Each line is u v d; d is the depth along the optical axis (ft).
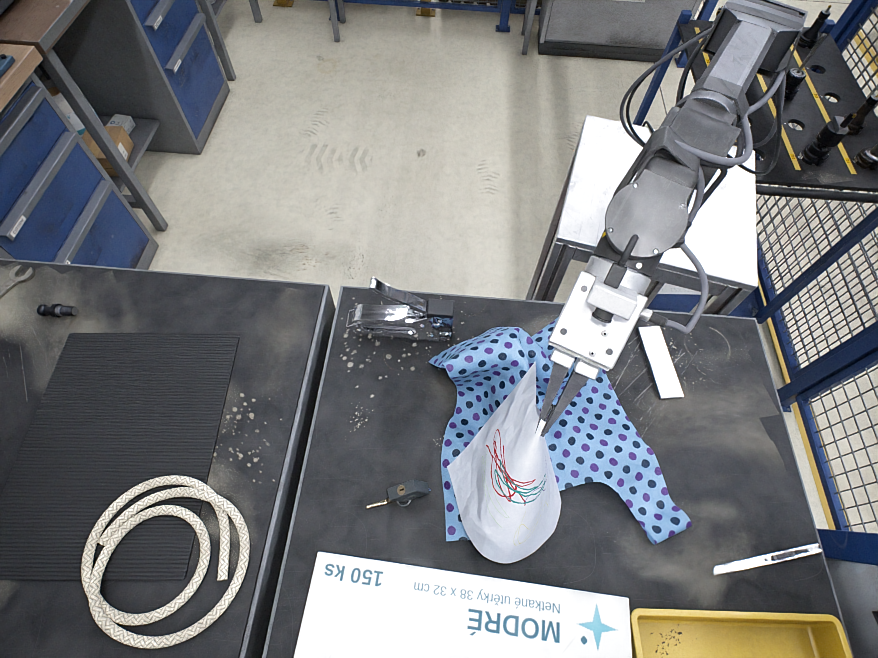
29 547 2.086
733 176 3.175
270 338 2.625
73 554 2.076
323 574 1.691
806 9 10.725
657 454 2.356
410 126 8.534
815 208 5.744
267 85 9.014
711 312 3.036
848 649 1.851
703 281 1.460
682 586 2.077
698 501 2.252
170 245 7.128
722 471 2.322
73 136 5.234
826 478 5.242
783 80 1.795
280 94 8.893
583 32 9.178
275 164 8.000
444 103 8.865
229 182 7.778
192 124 7.747
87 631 1.953
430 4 9.764
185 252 7.071
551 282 3.302
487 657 1.583
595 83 9.252
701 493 2.270
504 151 8.269
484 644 1.600
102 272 2.815
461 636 1.610
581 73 9.399
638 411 2.463
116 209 6.156
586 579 2.082
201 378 2.488
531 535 1.917
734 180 3.157
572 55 9.636
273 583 2.228
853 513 5.464
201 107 7.974
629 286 1.410
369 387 2.497
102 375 2.484
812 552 2.130
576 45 9.463
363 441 2.358
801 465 5.720
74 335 2.594
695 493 2.269
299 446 2.475
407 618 1.631
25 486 2.209
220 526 2.121
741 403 2.497
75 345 2.565
